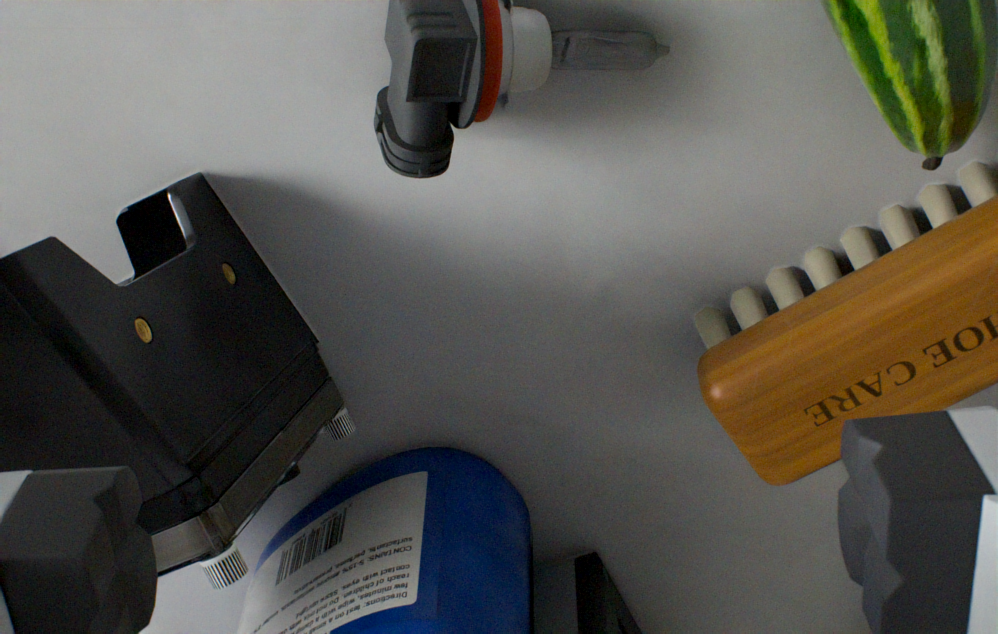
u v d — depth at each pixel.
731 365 0.292
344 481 0.343
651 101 0.290
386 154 0.276
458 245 0.310
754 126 0.293
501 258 0.312
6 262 0.219
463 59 0.257
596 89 0.289
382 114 0.276
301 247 0.311
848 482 0.137
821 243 0.310
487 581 0.304
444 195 0.303
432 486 0.324
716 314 0.317
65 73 0.288
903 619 0.124
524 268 0.314
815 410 0.291
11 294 0.221
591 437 0.341
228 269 0.295
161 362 0.251
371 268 0.314
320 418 0.307
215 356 0.272
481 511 0.322
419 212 0.306
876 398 0.289
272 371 0.294
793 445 0.297
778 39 0.282
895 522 0.119
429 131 0.268
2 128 0.295
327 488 0.351
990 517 0.117
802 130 0.294
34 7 0.280
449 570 0.301
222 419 0.264
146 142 0.296
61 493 0.128
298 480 0.350
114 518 0.130
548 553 0.363
